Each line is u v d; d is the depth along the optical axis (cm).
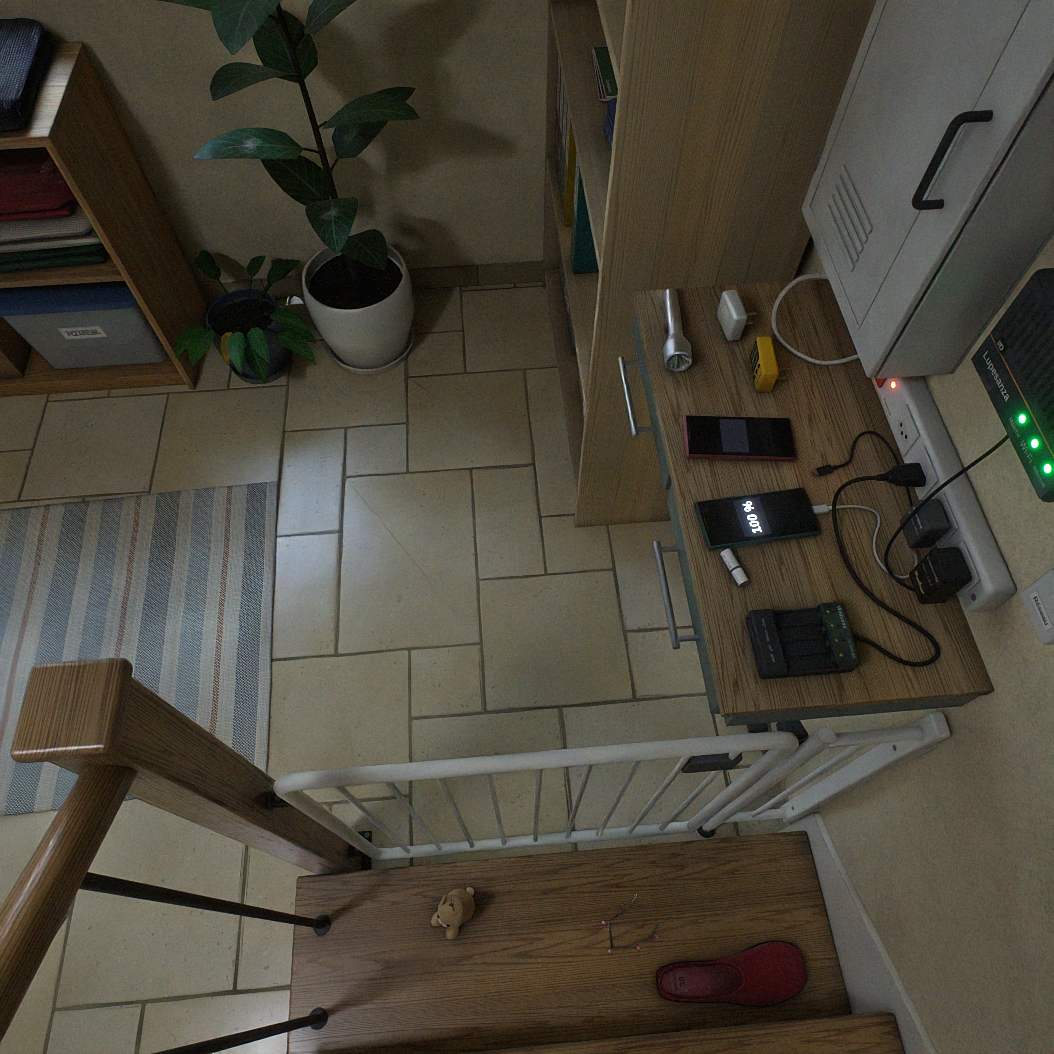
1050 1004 83.9
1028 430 75.5
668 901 141.2
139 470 211.3
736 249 125.1
